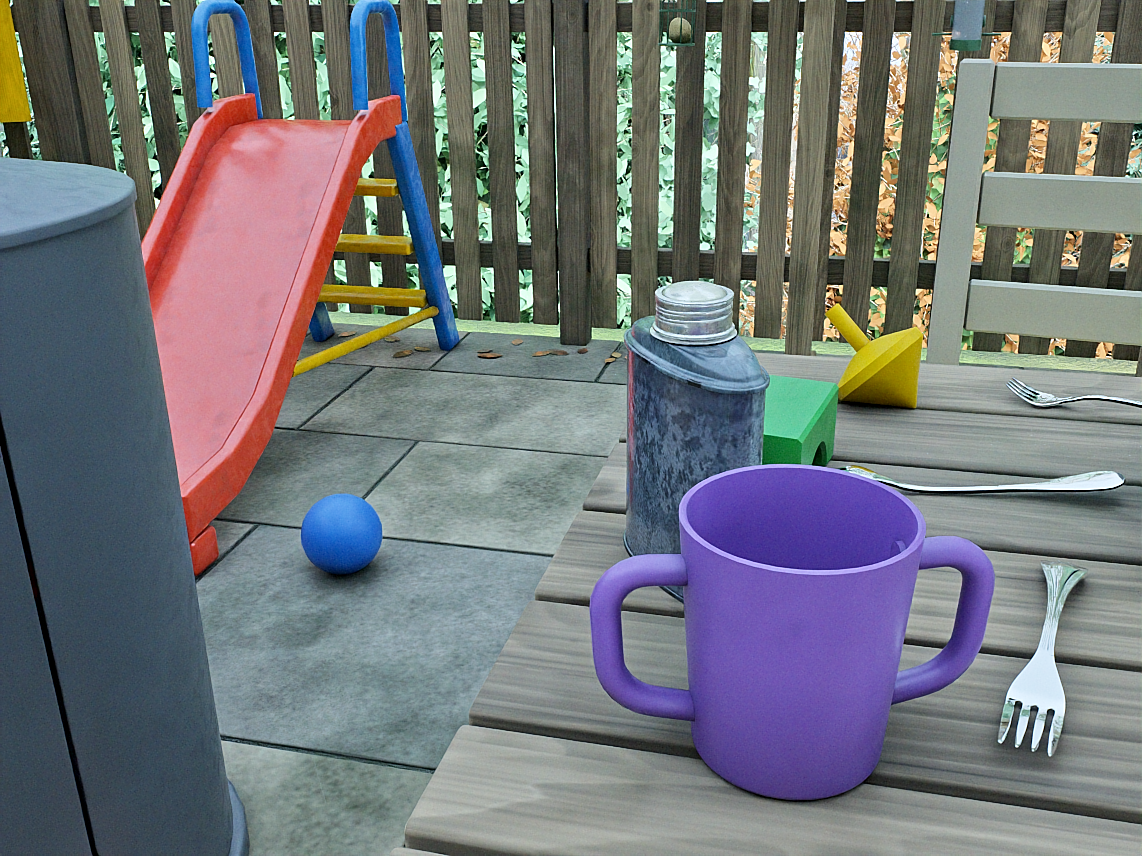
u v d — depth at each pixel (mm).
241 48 2698
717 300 432
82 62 3209
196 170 2520
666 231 6027
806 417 541
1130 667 422
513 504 2226
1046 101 1139
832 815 347
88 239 973
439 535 2109
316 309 3136
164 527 1124
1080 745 376
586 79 2902
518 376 2923
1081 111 1131
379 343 3188
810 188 2506
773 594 319
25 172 1035
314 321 3152
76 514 1002
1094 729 383
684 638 438
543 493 2270
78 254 963
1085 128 4818
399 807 1430
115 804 1102
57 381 961
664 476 455
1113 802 351
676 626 446
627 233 6336
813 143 2469
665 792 357
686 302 430
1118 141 2640
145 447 1081
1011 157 2709
